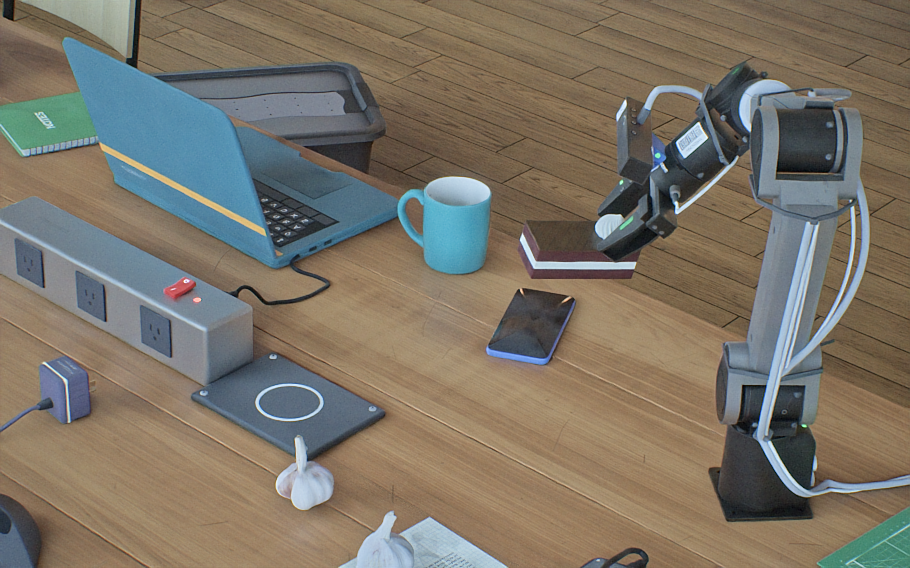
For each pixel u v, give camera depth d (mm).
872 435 2084
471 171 4296
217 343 2095
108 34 3322
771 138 1732
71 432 2029
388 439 2042
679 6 5224
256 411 2062
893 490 1996
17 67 2850
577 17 5123
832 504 1971
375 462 2004
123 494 1938
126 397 2092
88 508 1915
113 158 2491
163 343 2129
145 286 2146
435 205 2315
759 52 4963
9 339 2186
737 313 3793
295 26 4991
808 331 1838
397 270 2360
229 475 1973
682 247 4023
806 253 1729
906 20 5204
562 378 2160
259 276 2334
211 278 2325
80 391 2035
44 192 2504
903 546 1908
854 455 2050
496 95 4661
